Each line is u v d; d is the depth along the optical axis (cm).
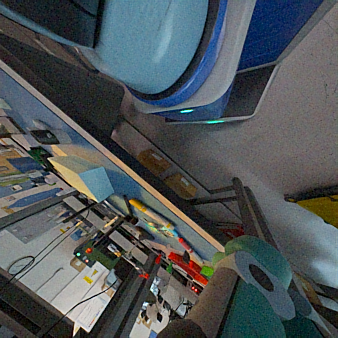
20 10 5.5
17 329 30.7
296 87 45.2
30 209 48.6
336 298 91.1
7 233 197.8
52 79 37.5
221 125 67.3
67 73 38.4
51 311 42.4
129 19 8.6
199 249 22.4
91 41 9.0
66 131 18.6
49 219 214.7
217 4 10.4
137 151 97.5
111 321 42.2
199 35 11.4
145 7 8.1
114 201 33.5
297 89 45.4
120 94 59.6
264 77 38.1
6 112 31.2
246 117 47.3
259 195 83.8
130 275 59.0
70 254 225.5
